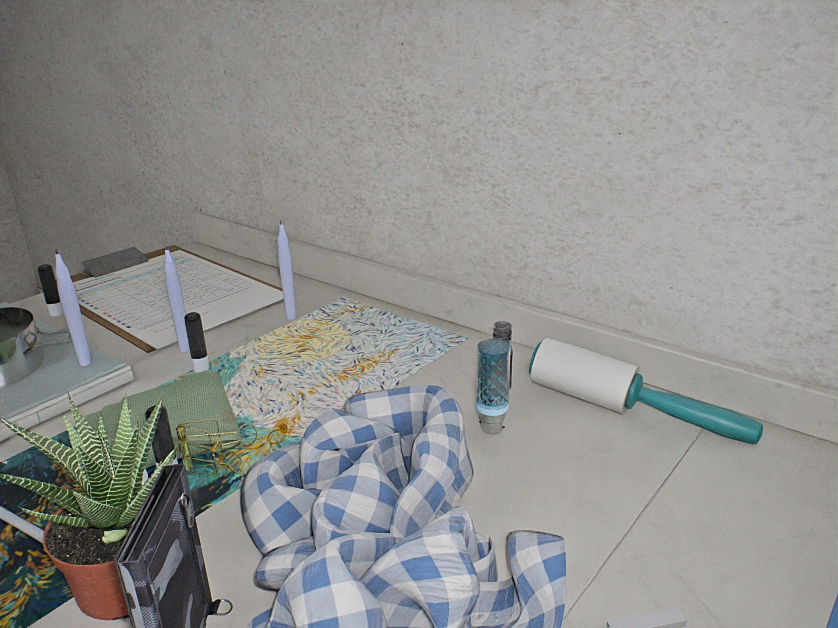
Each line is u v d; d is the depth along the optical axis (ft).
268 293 3.415
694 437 2.332
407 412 2.135
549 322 2.798
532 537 1.647
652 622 1.656
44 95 4.727
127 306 3.316
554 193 2.651
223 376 2.736
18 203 5.573
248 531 1.913
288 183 3.544
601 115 2.435
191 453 2.209
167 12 3.652
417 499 1.791
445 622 1.480
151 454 2.184
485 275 2.987
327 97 3.180
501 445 2.316
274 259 3.732
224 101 3.623
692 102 2.239
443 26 2.691
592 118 2.458
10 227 5.627
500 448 2.301
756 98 2.124
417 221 3.112
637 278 2.566
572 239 2.673
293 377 2.718
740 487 2.105
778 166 2.152
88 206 4.893
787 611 1.701
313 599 1.418
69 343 2.840
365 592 1.441
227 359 2.857
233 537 1.964
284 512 1.892
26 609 1.746
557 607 1.536
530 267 2.833
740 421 2.261
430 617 1.497
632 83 2.333
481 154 2.788
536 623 1.598
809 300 2.233
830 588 1.760
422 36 2.763
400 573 1.509
